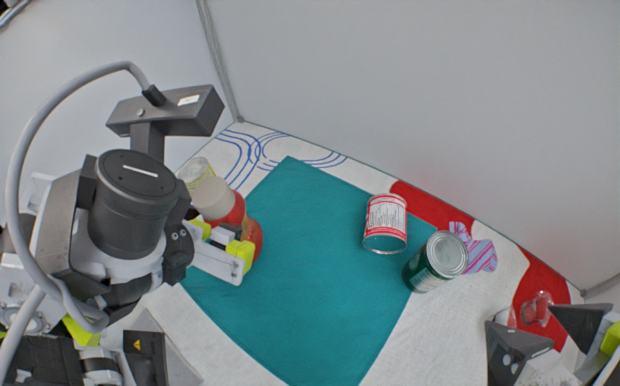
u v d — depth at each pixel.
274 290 0.350
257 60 0.414
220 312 0.330
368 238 0.339
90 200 0.067
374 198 0.364
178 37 0.331
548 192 0.222
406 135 0.369
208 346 0.296
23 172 0.132
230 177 0.504
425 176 0.412
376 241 0.344
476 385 0.213
